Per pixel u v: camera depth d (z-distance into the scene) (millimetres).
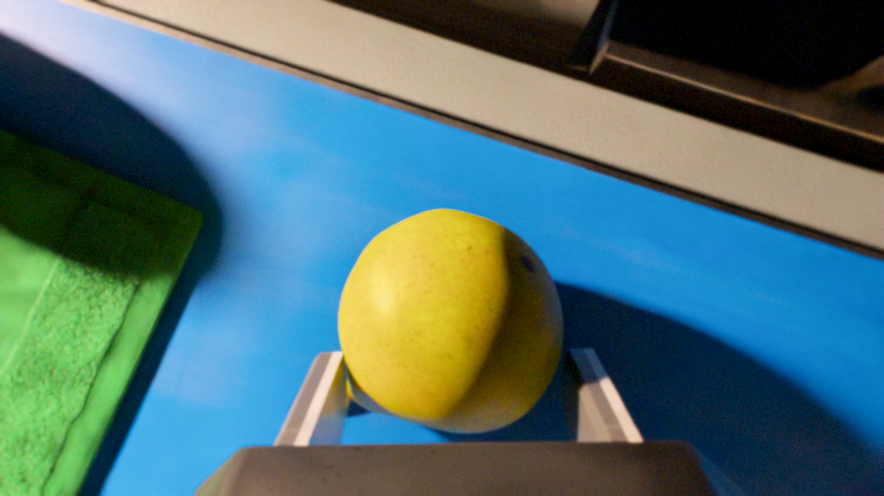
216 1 230
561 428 213
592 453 114
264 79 223
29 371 207
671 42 224
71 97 221
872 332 219
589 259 220
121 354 208
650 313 218
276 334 214
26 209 213
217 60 224
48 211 213
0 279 210
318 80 227
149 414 210
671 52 224
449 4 234
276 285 216
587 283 219
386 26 231
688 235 221
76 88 221
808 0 227
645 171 228
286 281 216
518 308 153
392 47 230
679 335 218
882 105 224
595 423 143
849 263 222
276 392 212
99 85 221
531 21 228
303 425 142
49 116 220
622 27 225
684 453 114
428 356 148
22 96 220
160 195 214
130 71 222
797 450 214
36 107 220
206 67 223
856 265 222
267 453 116
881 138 223
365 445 117
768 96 223
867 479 214
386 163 221
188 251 215
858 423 216
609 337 217
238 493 107
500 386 152
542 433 213
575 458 113
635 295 219
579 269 219
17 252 211
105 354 208
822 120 223
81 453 205
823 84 224
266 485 108
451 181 221
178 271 213
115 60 223
